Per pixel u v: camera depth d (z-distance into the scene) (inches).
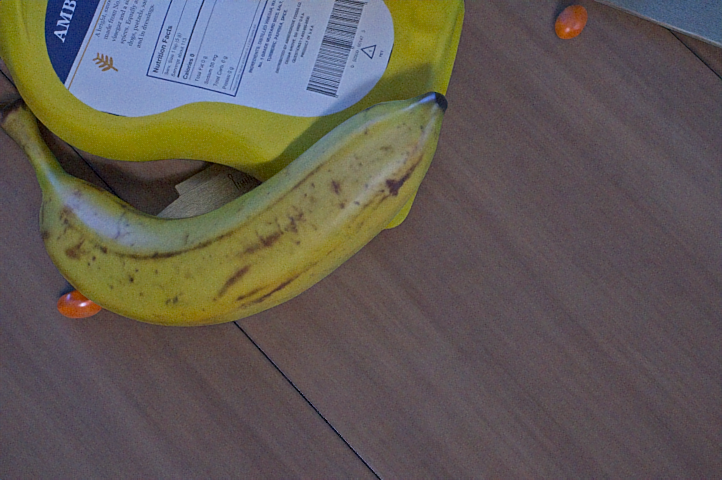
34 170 25.55
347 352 24.64
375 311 24.83
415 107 22.03
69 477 24.09
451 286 24.95
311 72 23.61
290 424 24.31
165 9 23.96
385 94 23.37
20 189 25.46
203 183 25.36
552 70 26.03
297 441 24.23
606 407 24.37
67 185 24.52
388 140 21.92
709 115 25.78
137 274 23.34
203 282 22.81
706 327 24.74
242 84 23.67
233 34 23.83
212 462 24.14
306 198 22.19
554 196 25.38
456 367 24.56
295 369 24.56
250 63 23.72
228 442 24.23
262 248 22.41
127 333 24.75
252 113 23.59
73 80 23.90
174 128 23.80
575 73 26.01
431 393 24.44
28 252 25.15
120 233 23.69
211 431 24.28
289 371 24.55
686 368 24.54
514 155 25.59
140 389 24.48
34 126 25.22
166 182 25.48
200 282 22.83
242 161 24.08
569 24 25.74
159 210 25.34
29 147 25.04
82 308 24.48
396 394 24.44
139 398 24.44
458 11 24.12
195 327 24.77
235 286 22.63
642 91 25.91
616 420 24.31
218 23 23.87
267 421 24.32
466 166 25.54
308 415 24.35
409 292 24.92
